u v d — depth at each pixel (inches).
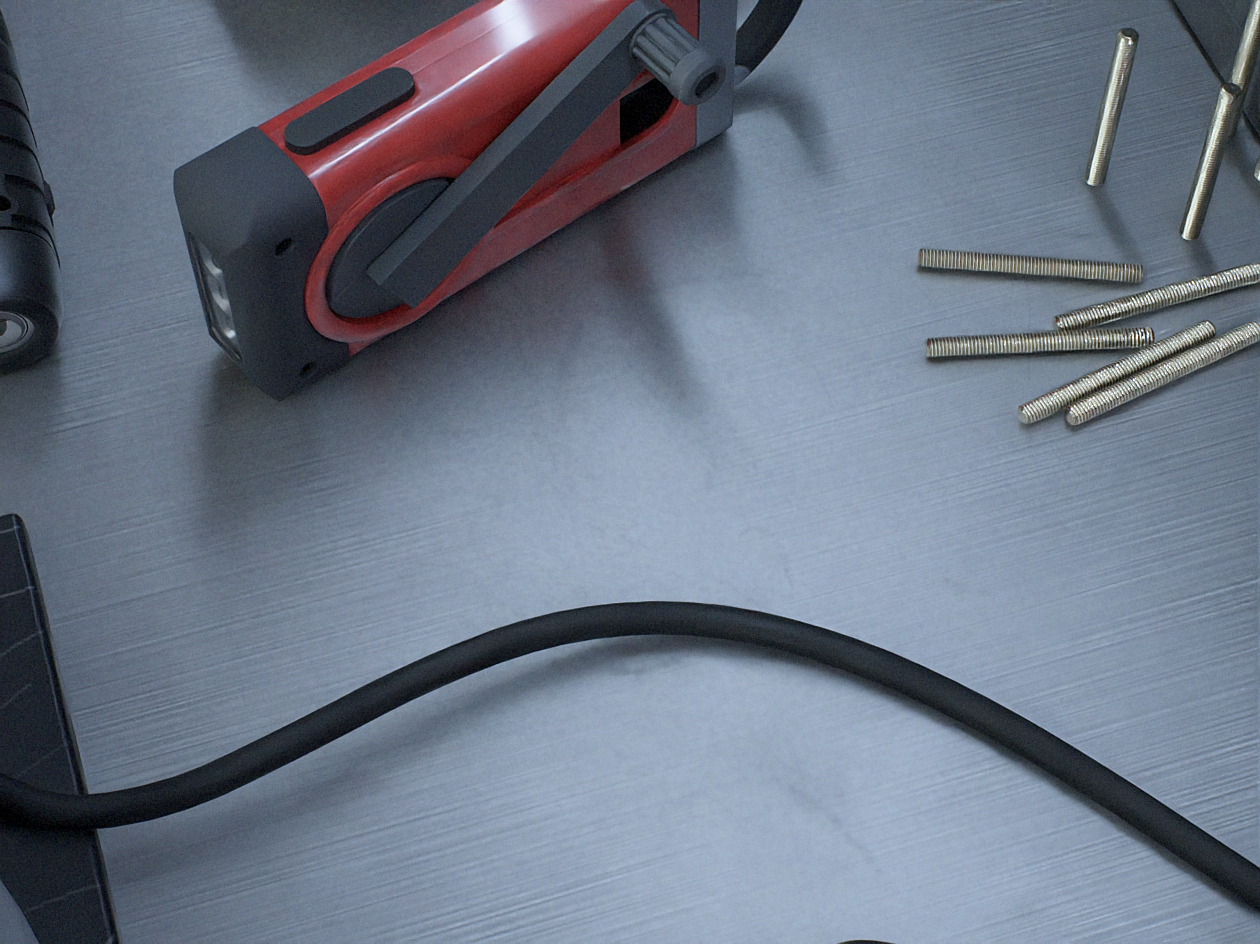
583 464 21.02
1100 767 19.10
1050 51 23.70
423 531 20.65
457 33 20.44
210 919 18.69
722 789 19.29
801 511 20.75
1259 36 21.85
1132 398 21.30
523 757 19.45
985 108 23.29
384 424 21.26
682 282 22.13
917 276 22.16
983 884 18.83
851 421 21.26
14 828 18.69
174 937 18.61
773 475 20.95
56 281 21.25
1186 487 20.87
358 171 19.74
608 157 21.82
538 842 19.04
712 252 22.32
